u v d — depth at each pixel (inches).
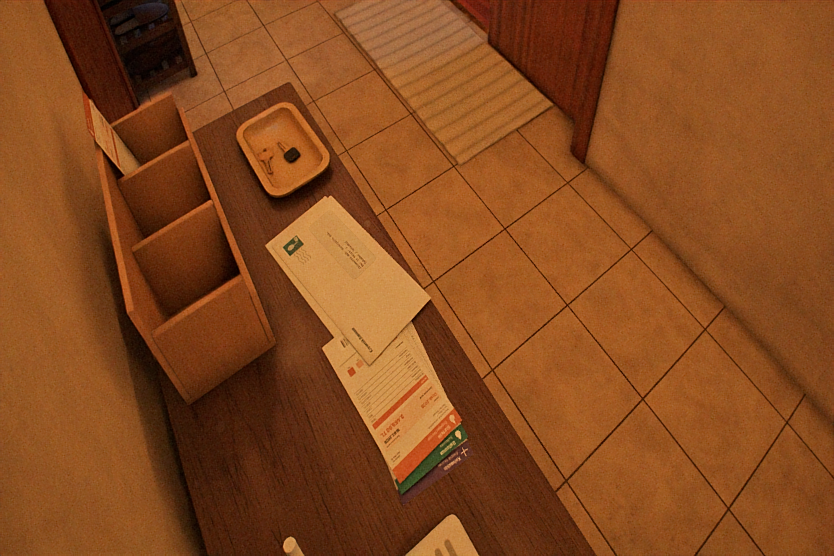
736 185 55.19
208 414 21.96
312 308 24.79
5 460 9.24
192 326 19.93
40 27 26.69
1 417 9.71
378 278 25.56
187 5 106.13
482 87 86.94
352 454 20.96
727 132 53.86
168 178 25.20
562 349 59.84
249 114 33.14
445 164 77.18
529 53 85.14
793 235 50.82
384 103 85.42
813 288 50.62
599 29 64.17
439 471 20.52
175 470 22.32
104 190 21.05
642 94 62.60
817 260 49.18
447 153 78.49
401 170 76.64
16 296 12.67
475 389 22.43
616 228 69.74
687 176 60.97
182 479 22.87
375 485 20.27
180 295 24.13
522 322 61.92
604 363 58.75
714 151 56.25
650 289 64.19
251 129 31.68
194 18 102.87
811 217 48.27
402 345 23.52
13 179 15.31
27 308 13.15
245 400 22.31
